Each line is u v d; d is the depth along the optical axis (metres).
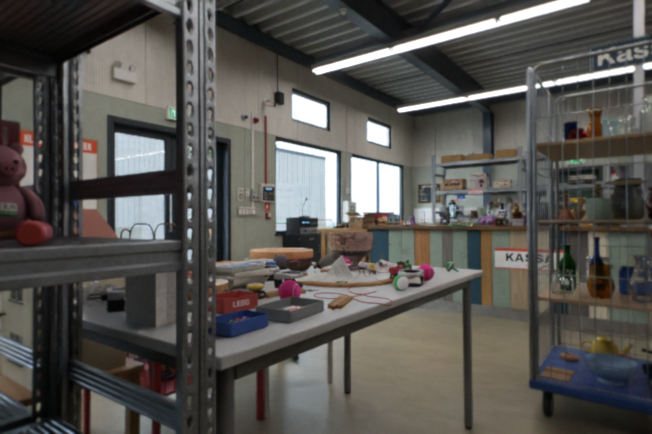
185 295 0.665
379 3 6.046
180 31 0.691
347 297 1.262
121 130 5.269
